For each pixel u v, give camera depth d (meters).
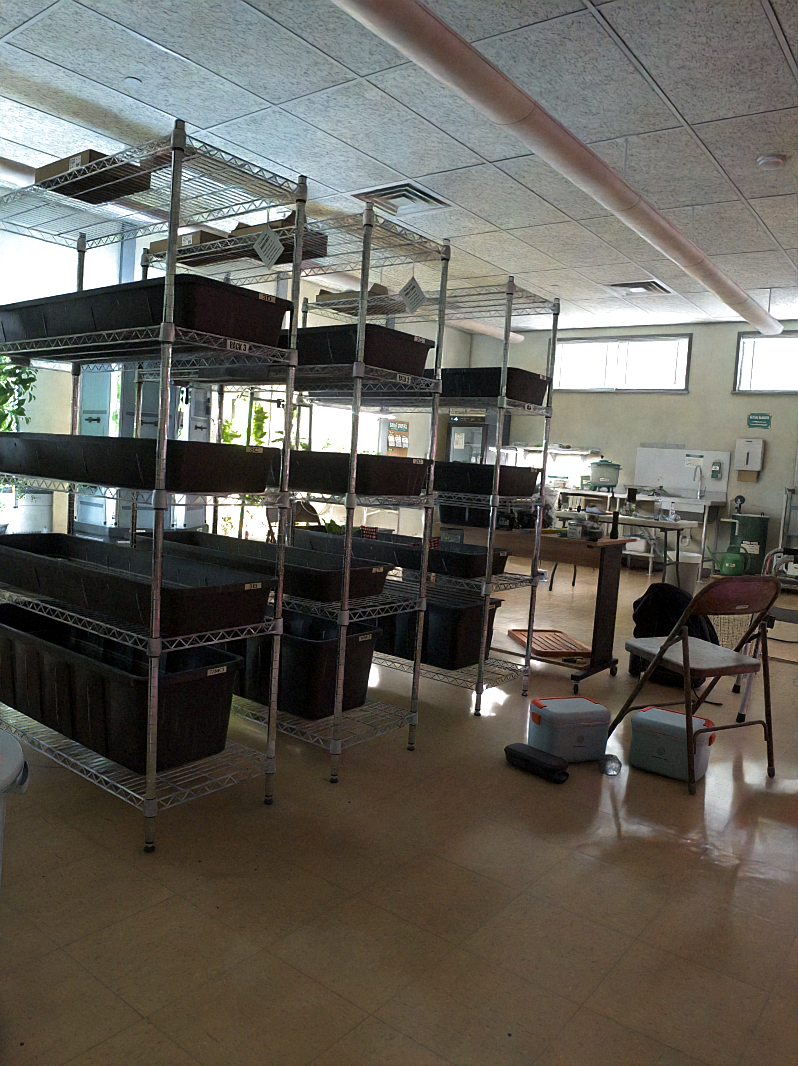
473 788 2.590
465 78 2.859
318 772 2.637
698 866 2.133
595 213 5.450
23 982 1.469
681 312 8.435
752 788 2.719
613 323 9.369
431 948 1.694
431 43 2.636
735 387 8.698
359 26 3.245
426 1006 1.502
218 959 1.601
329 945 1.680
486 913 1.848
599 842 2.251
